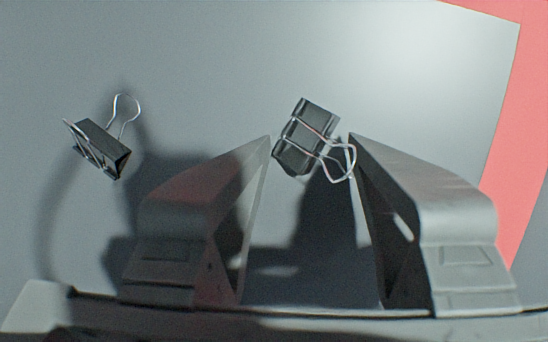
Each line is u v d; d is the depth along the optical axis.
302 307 0.173
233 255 0.108
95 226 0.180
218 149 0.159
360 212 0.157
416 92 0.141
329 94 0.146
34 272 0.196
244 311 0.067
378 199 0.115
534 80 0.131
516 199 0.144
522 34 0.128
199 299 0.071
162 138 0.162
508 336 0.053
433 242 0.069
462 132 0.142
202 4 0.144
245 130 0.155
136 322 0.063
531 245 0.149
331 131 0.141
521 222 0.146
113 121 0.163
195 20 0.146
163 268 0.072
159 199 0.080
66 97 0.164
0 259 0.199
